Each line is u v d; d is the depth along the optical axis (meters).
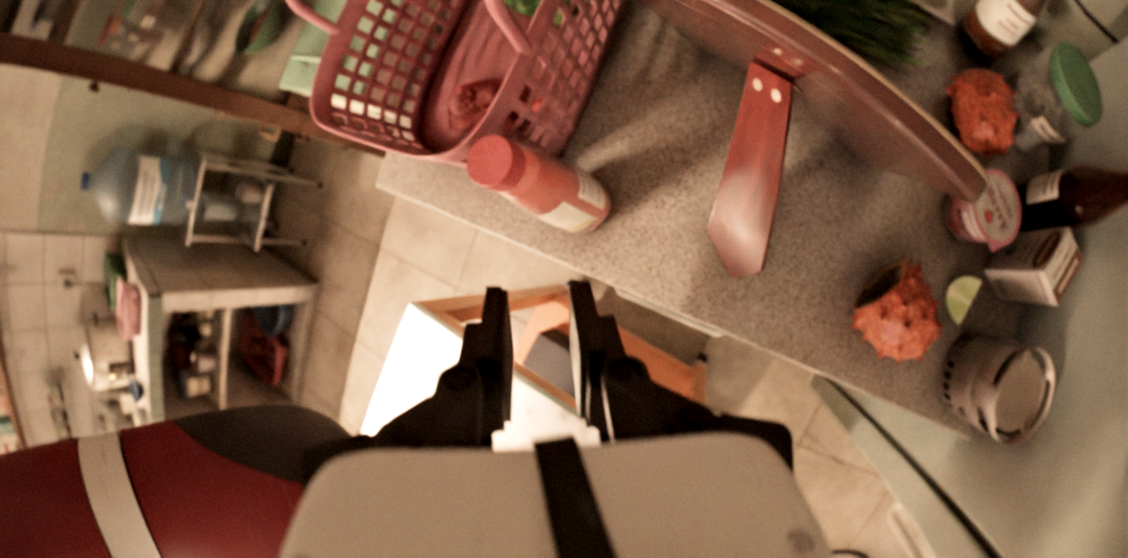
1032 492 0.151
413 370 0.572
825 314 0.340
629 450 0.075
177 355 1.310
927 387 0.296
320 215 1.665
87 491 0.092
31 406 0.652
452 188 0.477
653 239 0.399
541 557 0.053
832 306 0.338
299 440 0.217
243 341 1.714
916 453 0.386
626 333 1.006
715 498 0.062
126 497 0.110
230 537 0.150
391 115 0.504
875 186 0.320
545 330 0.996
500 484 0.067
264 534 0.165
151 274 0.985
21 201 0.567
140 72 0.336
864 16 0.271
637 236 0.404
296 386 1.686
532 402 0.508
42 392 0.722
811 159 0.344
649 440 0.077
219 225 1.531
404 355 0.577
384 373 0.592
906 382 0.306
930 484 0.327
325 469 0.070
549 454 0.074
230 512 0.156
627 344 0.988
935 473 0.324
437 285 1.435
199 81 0.434
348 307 1.597
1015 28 0.172
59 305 0.812
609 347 0.123
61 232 0.781
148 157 0.939
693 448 0.074
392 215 1.509
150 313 0.892
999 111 0.205
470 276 1.388
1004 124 0.205
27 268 0.638
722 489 0.063
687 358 1.147
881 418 0.527
